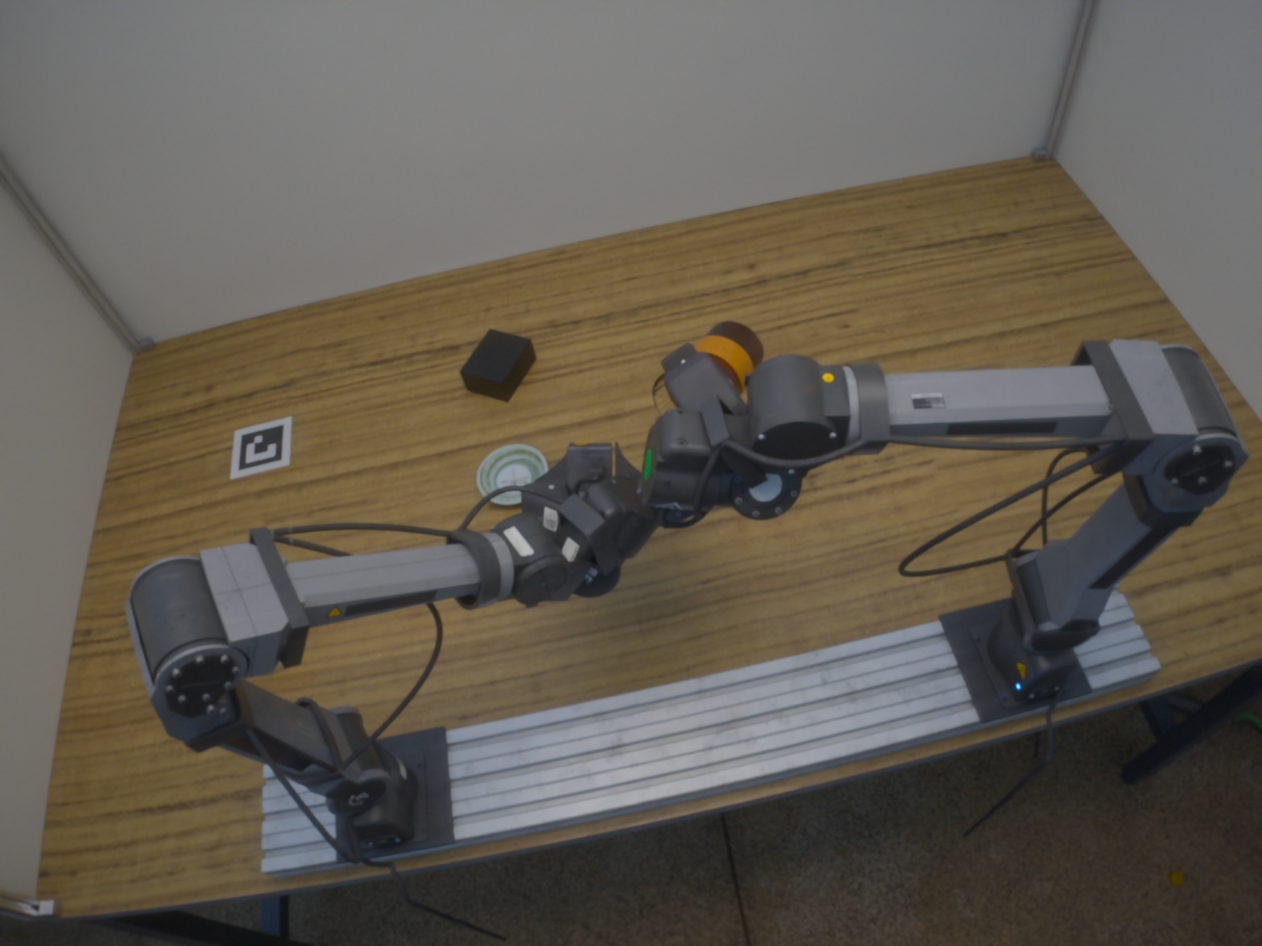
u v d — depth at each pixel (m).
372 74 1.107
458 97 1.161
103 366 1.282
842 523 1.047
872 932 1.433
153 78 1.039
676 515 0.676
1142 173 1.190
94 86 1.026
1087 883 1.428
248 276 1.329
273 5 1.002
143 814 0.919
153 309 1.339
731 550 1.042
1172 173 1.123
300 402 1.269
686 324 1.271
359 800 0.746
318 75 1.091
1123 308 1.200
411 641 1.017
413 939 1.506
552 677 0.972
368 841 0.805
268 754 0.592
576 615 1.014
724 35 1.158
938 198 1.381
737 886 1.512
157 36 0.996
